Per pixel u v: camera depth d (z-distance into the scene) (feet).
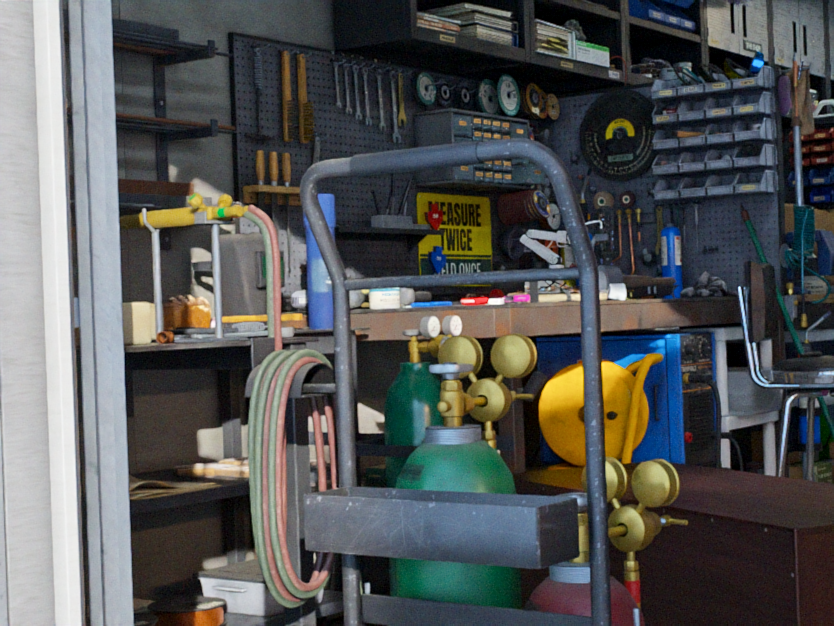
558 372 15.997
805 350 18.059
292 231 15.620
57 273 6.345
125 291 13.823
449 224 17.886
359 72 16.604
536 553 5.958
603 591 6.194
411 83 17.377
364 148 16.634
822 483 11.233
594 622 6.209
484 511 6.098
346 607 6.977
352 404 6.992
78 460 6.532
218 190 14.848
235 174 15.005
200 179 14.651
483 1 17.881
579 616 6.325
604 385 15.743
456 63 18.059
